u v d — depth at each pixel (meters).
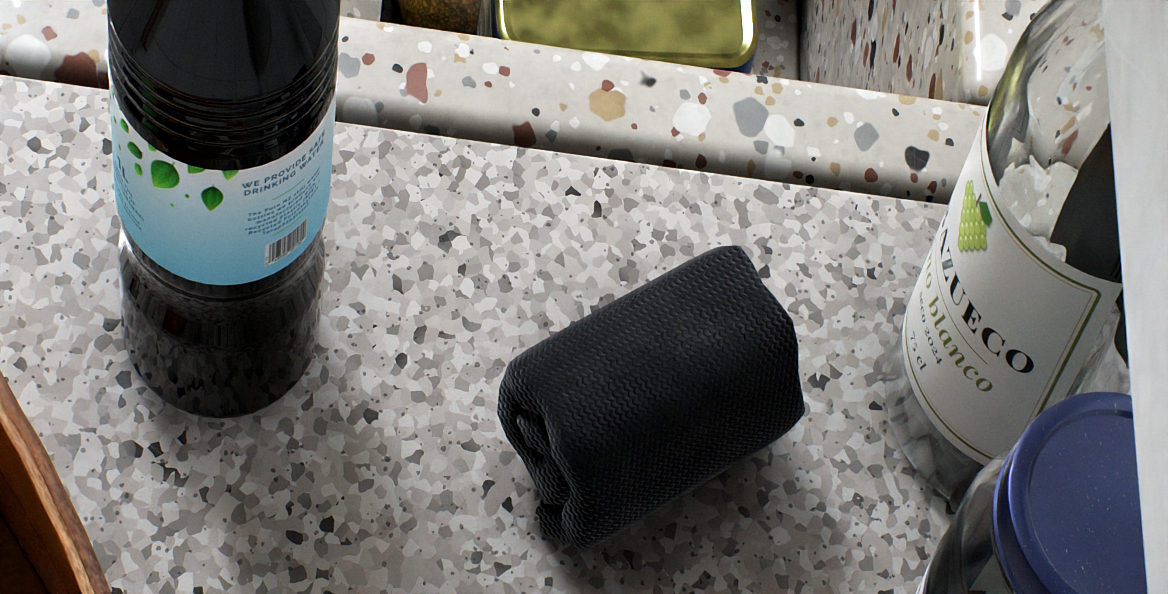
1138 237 0.222
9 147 0.810
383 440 0.777
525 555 0.765
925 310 0.759
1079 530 0.628
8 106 0.817
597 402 0.730
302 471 0.768
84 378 0.773
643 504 0.743
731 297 0.755
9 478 0.686
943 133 0.891
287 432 0.774
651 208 0.833
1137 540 0.629
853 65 1.133
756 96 0.887
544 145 0.871
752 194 0.842
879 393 0.811
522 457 0.763
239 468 0.766
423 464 0.775
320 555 0.755
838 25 1.182
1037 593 0.622
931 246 0.766
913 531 0.788
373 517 0.764
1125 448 0.642
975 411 0.751
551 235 0.823
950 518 0.792
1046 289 0.696
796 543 0.780
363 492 0.767
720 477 0.788
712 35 1.064
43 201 0.802
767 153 0.877
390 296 0.803
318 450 0.772
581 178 0.835
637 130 0.873
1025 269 0.697
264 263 0.702
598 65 0.884
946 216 0.743
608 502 0.734
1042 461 0.637
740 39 1.065
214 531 0.754
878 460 0.799
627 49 1.055
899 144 0.886
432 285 0.807
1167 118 0.217
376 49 0.874
